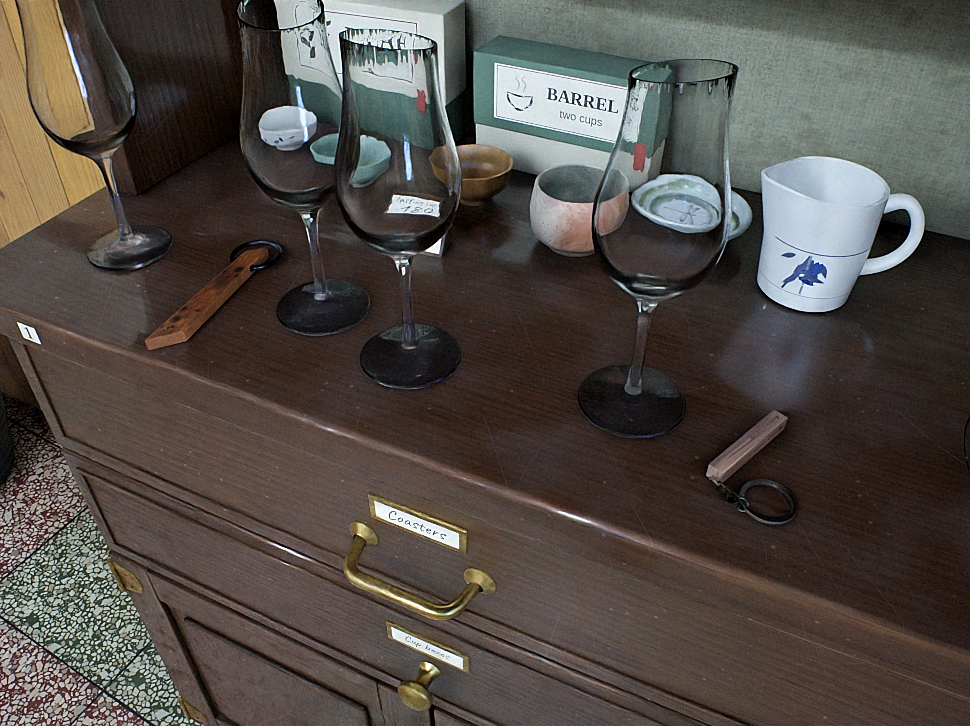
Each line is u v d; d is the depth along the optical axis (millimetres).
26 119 1080
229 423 516
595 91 636
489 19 702
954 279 588
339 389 494
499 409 481
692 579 407
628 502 427
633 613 483
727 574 395
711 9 617
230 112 755
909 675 379
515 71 658
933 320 549
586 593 492
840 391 493
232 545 672
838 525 414
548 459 450
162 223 647
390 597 522
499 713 640
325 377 503
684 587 413
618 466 446
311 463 541
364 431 467
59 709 1130
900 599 379
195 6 677
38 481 1463
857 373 506
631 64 643
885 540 406
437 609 513
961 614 372
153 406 592
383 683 706
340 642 692
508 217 653
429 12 666
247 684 864
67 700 1141
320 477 547
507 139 702
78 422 666
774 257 545
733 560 398
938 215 632
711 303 563
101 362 543
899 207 520
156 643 917
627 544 413
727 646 462
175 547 729
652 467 446
